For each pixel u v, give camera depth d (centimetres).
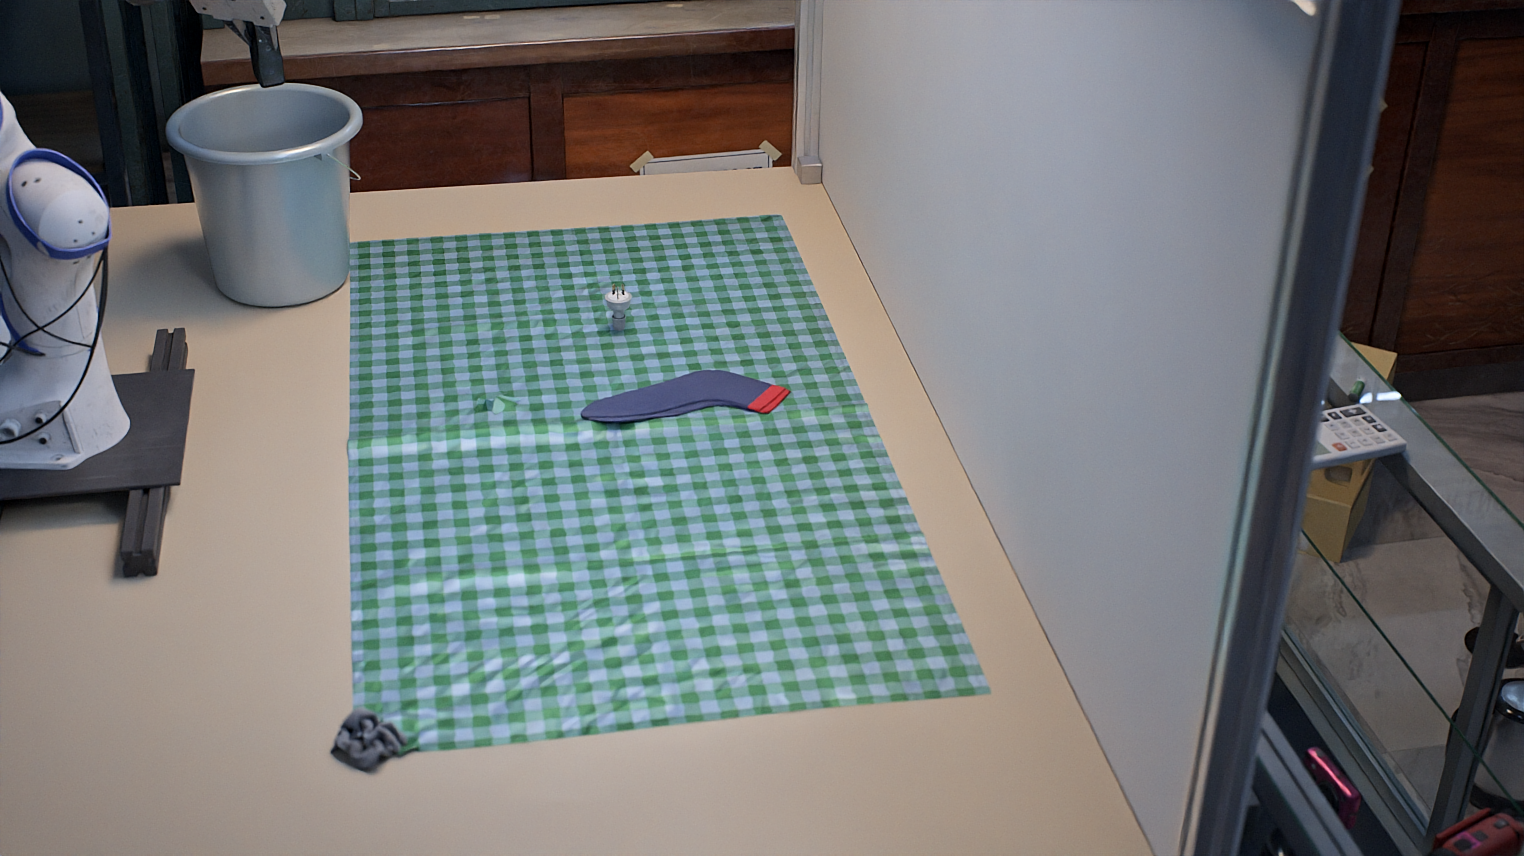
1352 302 429.2
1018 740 215.9
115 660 225.0
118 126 526.3
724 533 249.0
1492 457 430.7
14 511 250.5
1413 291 431.2
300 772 209.4
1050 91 214.9
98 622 231.0
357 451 263.5
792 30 365.8
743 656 227.7
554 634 230.6
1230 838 179.3
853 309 301.2
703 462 263.2
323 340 290.1
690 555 244.8
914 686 223.5
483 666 225.2
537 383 280.3
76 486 247.3
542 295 303.2
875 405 276.8
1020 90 225.5
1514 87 409.6
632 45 360.7
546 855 199.4
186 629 230.2
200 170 286.5
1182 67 177.4
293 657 226.1
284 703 219.1
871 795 208.0
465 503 253.8
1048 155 217.3
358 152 363.4
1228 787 176.1
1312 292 151.1
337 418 271.3
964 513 254.0
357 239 319.0
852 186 317.3
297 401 275.1
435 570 240.7
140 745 212.6
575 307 300.1
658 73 367.4
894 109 285.5
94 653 226.0
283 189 286.4
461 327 293.2
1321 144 143.4
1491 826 219.4
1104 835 203.3
